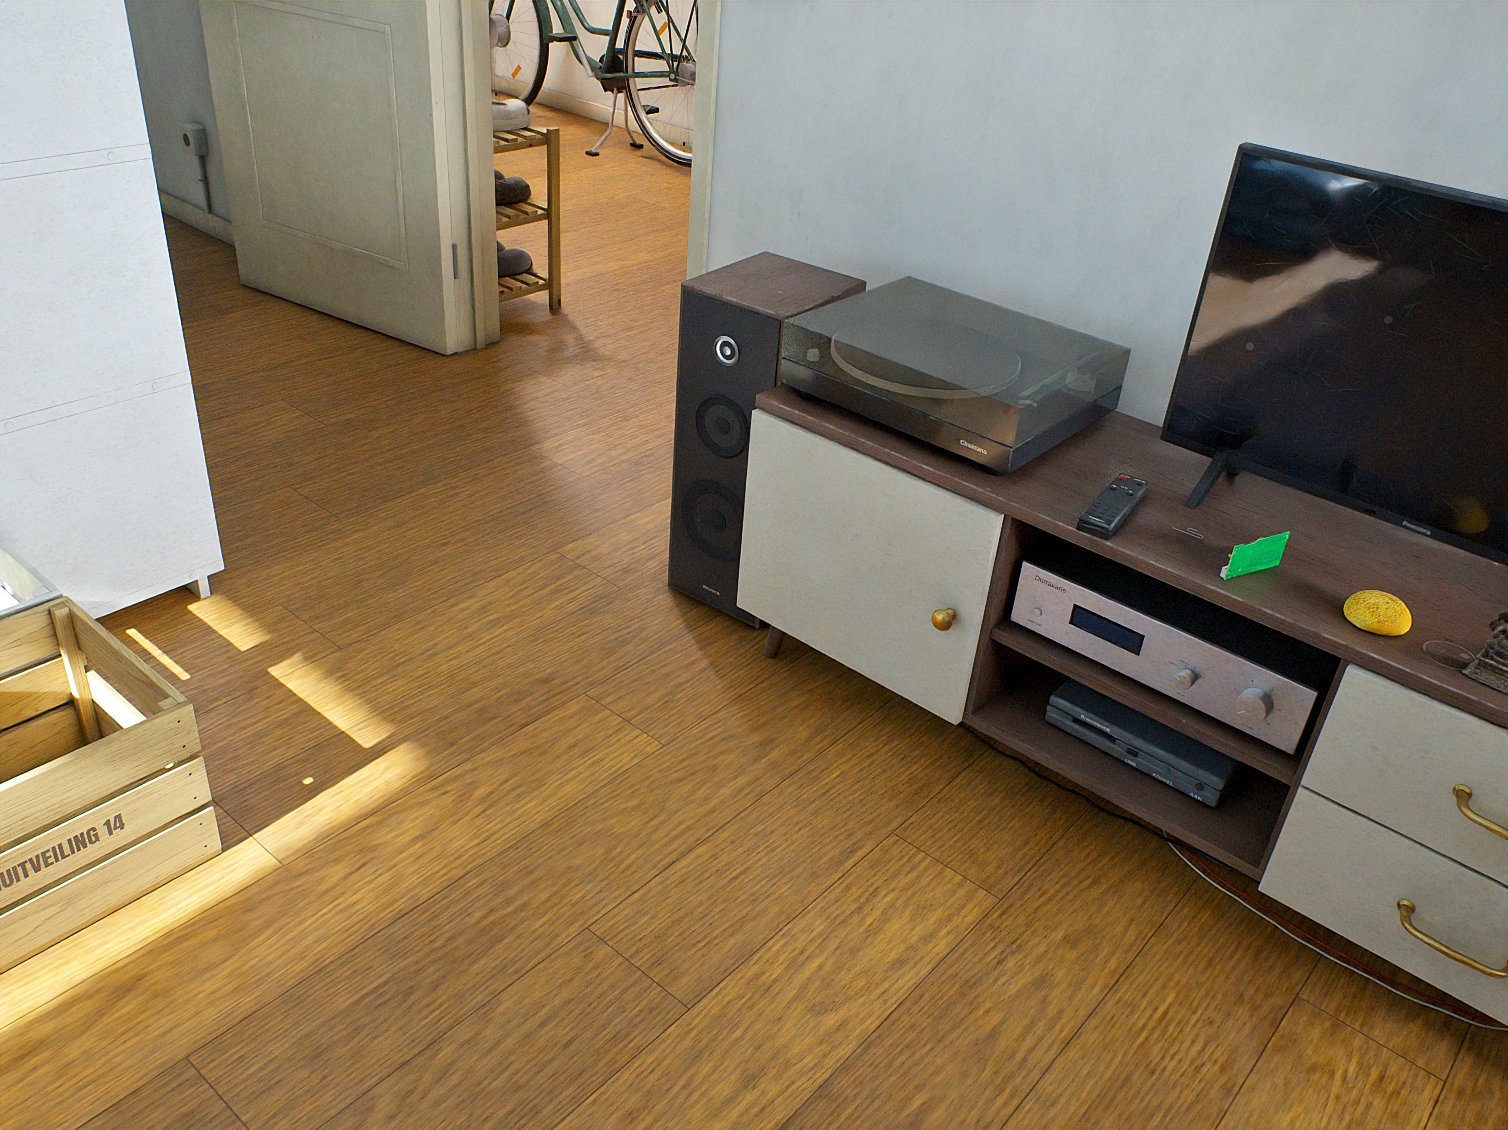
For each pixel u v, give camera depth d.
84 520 2.050
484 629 2.277
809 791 1.971
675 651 2.263
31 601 1.792
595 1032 1.564
